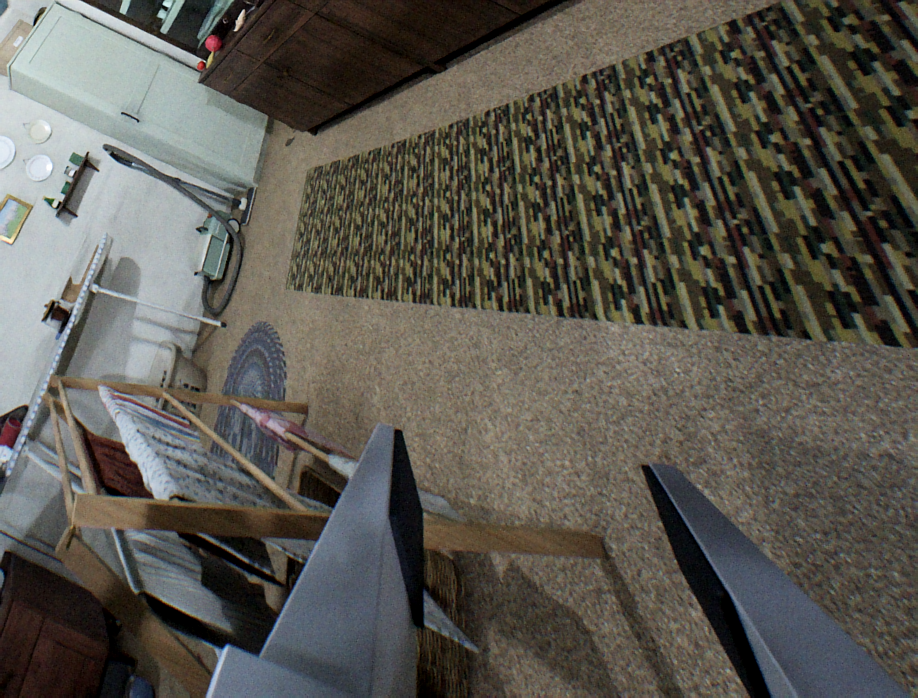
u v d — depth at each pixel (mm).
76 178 3072
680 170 939
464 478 1056
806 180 770
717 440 734
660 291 881
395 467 117
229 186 3281
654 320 870
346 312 1688
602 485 834
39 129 3316
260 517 701
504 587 898
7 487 2310
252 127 3269
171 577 759
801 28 866
